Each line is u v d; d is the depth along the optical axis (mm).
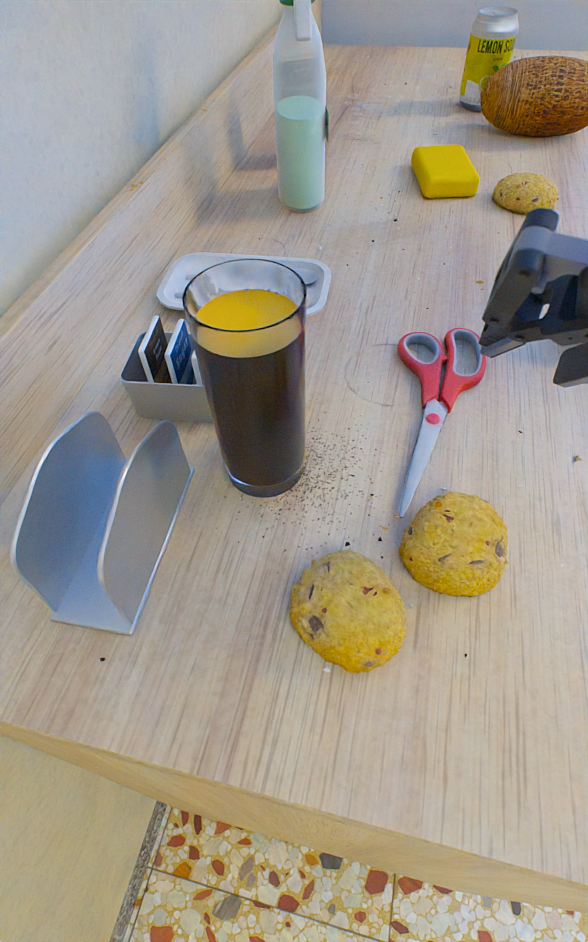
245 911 938
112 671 303
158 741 279
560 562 336
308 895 949
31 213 417
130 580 303
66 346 421
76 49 436
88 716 288
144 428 420
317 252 575
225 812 580
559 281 237
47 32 402
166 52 574
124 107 515
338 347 475
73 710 290
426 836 250
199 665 303
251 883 962
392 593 301
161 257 552
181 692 294
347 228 605
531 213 199
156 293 537
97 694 295
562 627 310
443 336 480
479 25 735
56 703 293
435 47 1025
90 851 725
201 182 618
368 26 1071
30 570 289
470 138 751
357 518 362
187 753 275
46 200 431
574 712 281
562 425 408
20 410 381
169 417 419
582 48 1021
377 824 254
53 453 297
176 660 305
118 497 276
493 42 736
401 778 265
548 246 196
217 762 272
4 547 356
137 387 394
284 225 614
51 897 637
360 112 826
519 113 702
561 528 352
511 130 731
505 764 267
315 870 971
